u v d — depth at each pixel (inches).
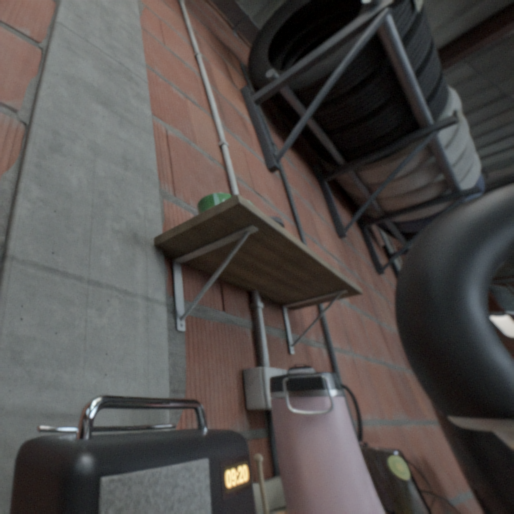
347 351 43.79
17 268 16.10
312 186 66.76
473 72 134.17
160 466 8.24
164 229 25.82
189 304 24.16
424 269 4.98
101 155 23.24
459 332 4.42
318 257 23.81
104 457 7.33
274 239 20.95
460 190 73.89
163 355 19.64
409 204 79.19
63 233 18.60
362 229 88.90
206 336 24.26
